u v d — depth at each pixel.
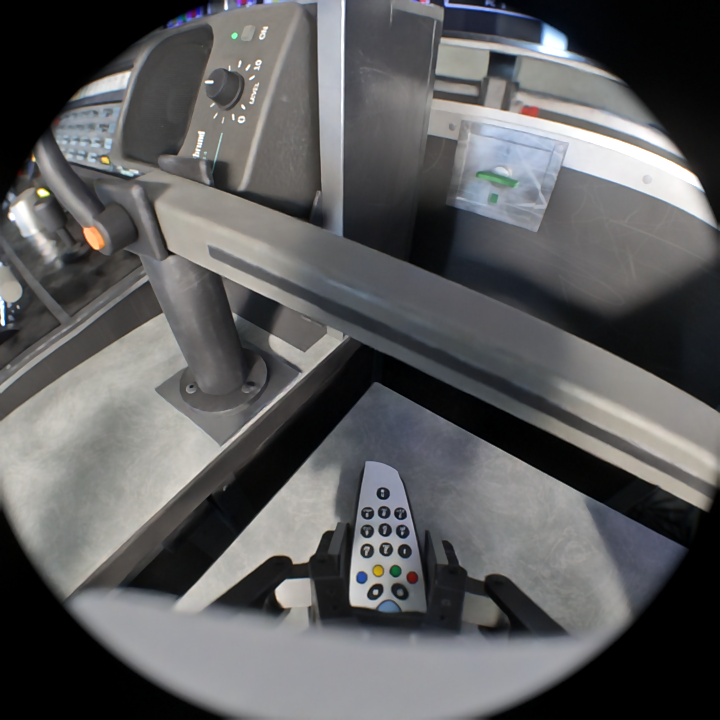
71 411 0.254
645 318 0.299
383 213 0.285
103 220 0.138
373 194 0.259
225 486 0.286
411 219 0.336
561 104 0.597
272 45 0.161
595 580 0.180
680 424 0.104
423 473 0.231
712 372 0.279
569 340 0.124
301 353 0.309
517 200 0.310
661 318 0.289
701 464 0.099
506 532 0.203
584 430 0.116
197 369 0.236
